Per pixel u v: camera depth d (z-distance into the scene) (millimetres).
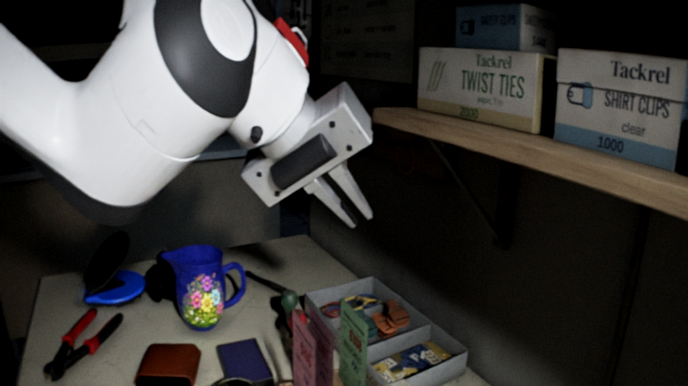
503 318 649
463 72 493
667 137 289
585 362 516
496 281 659
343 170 444
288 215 4473
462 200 715
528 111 419
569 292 538
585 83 355
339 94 402
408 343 757
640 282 443
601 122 346
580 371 524
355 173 1015
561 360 552
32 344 701
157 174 297
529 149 360
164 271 901
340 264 1100
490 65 456
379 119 562
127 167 284
